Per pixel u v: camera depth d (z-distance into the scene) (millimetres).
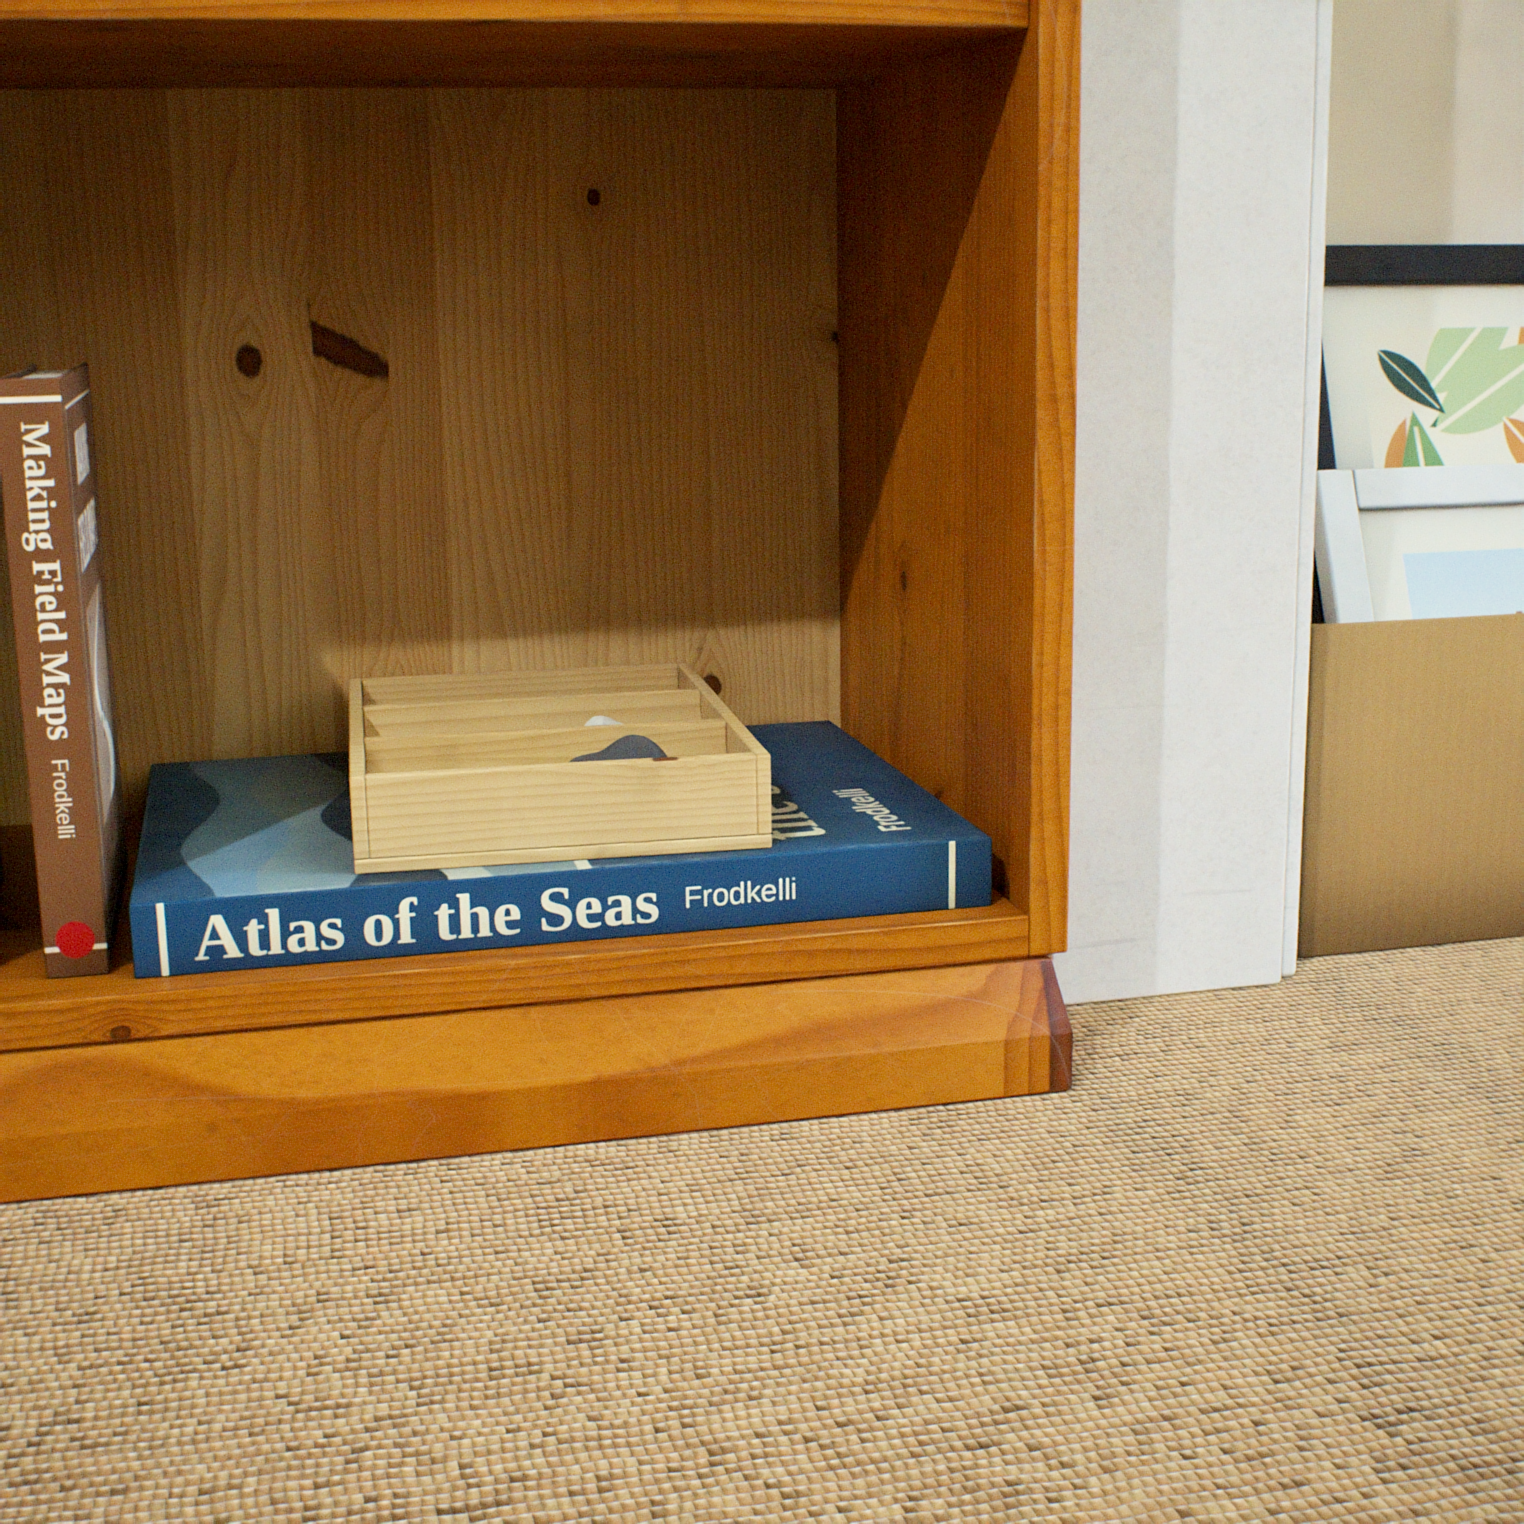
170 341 1035
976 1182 817
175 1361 689
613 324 1084
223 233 1030
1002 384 878
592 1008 853
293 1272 751
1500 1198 794
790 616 1138
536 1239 775
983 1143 854
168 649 1066
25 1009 800
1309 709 1046
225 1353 694
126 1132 813
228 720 1080
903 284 998
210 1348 697
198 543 1058
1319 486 1142
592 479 1098
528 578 1101
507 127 1051
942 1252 759
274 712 1085
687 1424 647
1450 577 1156
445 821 858
